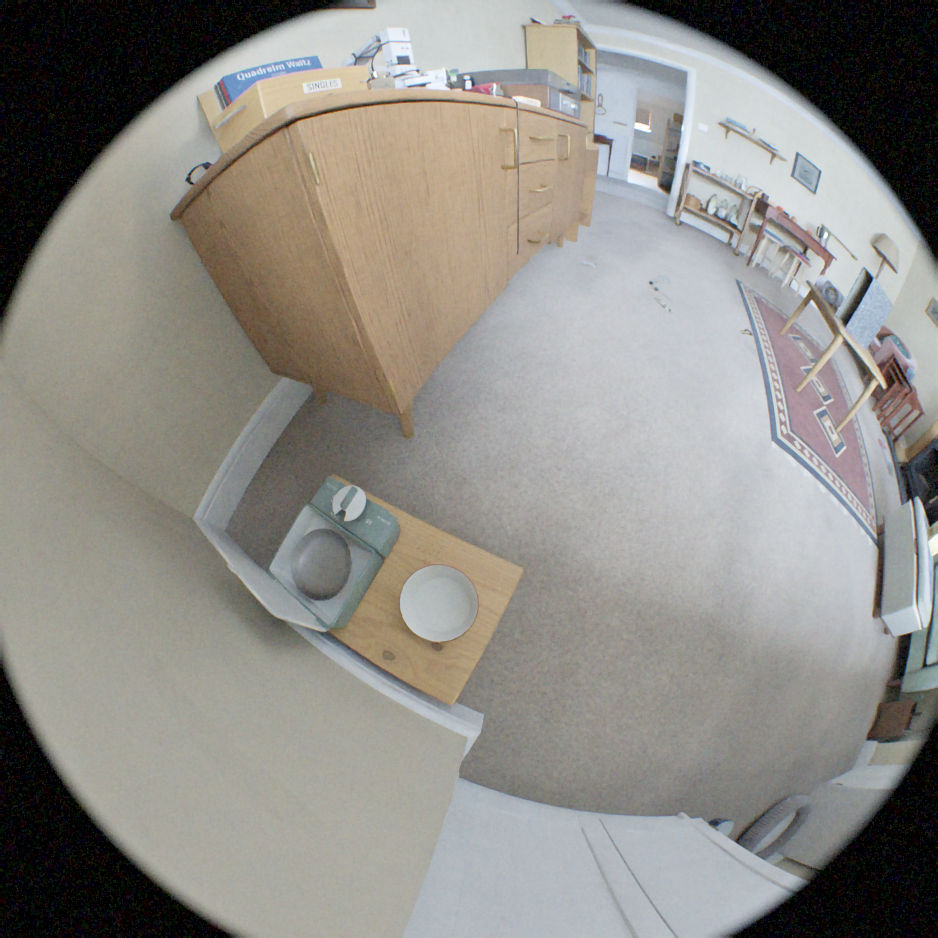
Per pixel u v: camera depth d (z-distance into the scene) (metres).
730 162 0.721
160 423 0.388
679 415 0.736
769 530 0.592
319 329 0.397
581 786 0.410
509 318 0.898
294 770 0.137
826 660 0.392
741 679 0.455
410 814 0.150
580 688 0.508
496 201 0.439
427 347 0.526
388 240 0.299
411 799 0.174
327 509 0.529
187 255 0.253
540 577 0.601
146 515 0.320
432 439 0.731
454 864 0.153
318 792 0.127
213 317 0.410
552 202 0.665
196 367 0.431
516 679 0.525
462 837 0.217
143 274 0.180
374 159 0.183
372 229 0.265
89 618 0.067
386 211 0.261
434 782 0.221
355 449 0.733
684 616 0.542
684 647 0.515
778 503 0.618
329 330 0.390
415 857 0.094
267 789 0.096
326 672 0.376
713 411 0.742
